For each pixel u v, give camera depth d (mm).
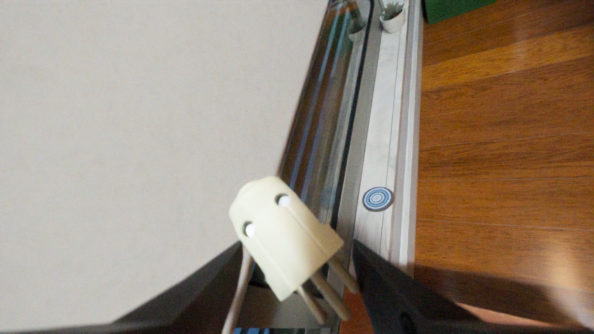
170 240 163
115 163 140
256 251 102
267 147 247
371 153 758
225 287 97
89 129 131
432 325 61
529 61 994
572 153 785
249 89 230
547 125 857
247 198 108
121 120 143
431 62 1260
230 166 207
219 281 91
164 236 160
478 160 924
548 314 655
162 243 159
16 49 111
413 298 73
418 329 67
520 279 714
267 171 245
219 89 202
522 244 748
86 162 129
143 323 62
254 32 239
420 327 66
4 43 108
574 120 823
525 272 716
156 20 162
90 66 132
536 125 875
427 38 1352
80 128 128
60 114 122
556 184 770
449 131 1037
